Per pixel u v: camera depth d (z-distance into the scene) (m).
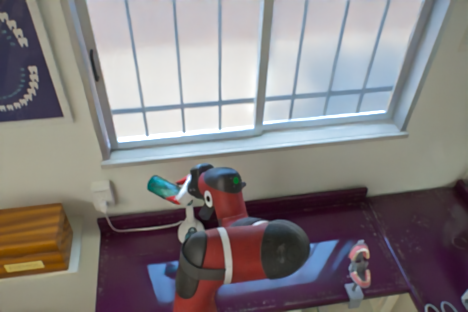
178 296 0.779
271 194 1.750
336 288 1.522
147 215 1.665
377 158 1.700
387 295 1.529
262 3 1.233
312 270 1.574
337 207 1.796
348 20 1.343
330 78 1.490
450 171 1.837
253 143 1.551
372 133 1.600
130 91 1.368
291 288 1.519
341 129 1.615
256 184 1.692
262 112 1.507
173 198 1.353
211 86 1.404
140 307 1.461
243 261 0.737
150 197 1.645
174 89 1.389
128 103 1.398
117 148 1.514
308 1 1.277
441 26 1.317
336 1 1.292
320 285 1.529
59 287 1.971
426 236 1.692
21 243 1.345
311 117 1.602
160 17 1.213
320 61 1.434
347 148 1.632
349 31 1.371
